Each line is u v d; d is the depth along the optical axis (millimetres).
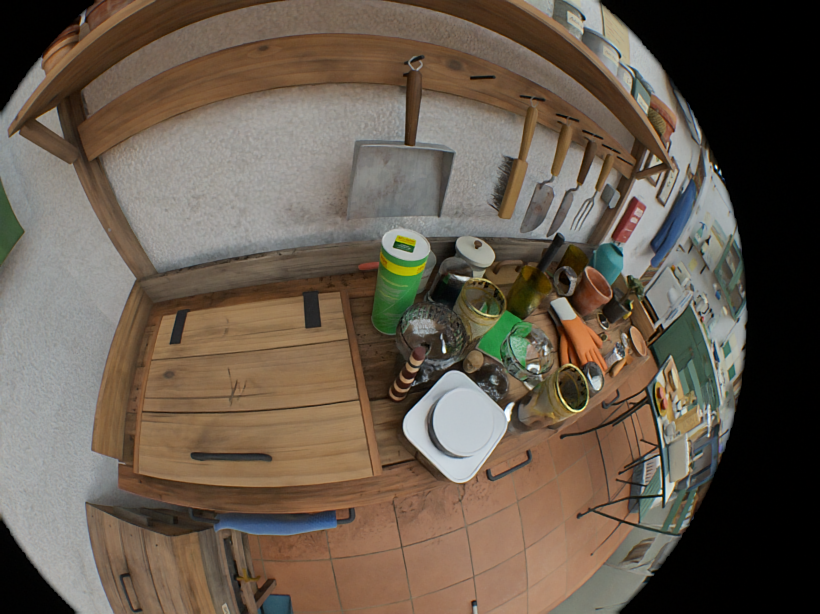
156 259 485
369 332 453
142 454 281
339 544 818
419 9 164
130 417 332
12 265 166
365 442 324
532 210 441
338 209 490
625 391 1105
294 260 482
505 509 848
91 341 495
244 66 204
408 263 308
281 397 362
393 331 438
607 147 268
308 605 595
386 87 295
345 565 750
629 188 355
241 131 321
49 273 316
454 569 690
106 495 358
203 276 467
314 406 356
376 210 420
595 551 442
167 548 262
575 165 394
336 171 420
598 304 415
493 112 322
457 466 262
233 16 144
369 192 391
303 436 328
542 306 492
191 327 432
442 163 359
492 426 269
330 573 722
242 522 299
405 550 788
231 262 456
